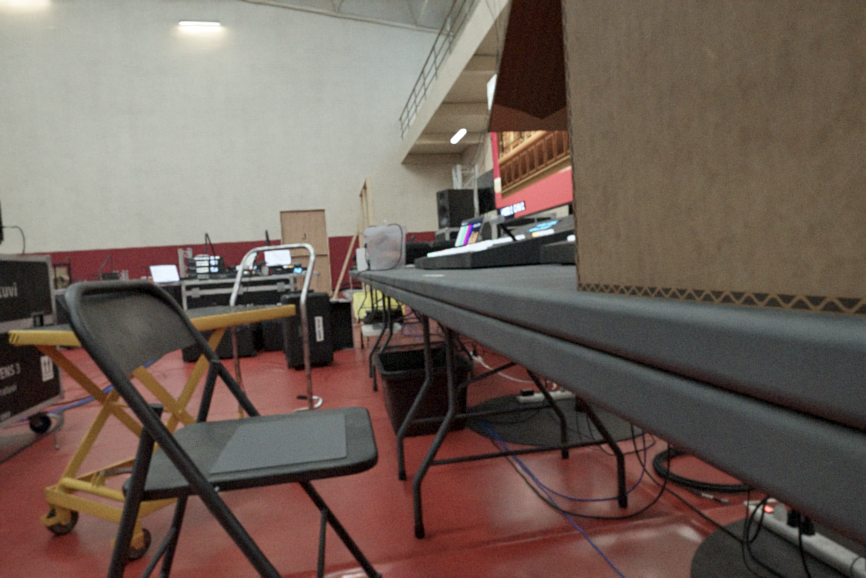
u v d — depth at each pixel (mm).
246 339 4994
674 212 158
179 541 1572
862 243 102
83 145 17388
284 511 1725
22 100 17019
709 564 1274
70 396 3766
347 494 1823
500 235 4337
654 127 165
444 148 18615
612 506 1613
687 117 150
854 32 101
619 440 2158
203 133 18047
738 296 135
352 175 19010
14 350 2557
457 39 18913
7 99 16941
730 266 137
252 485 841
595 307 200
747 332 126
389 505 1718
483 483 1841
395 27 19104
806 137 113
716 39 136
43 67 17095
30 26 16987
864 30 99
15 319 2585
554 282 316
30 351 2694
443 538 1490
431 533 1522
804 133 113
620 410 191
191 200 18053
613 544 1403
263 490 1904
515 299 289
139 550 1494
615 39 183
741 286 134
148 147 17748
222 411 3065
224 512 790
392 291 990
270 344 5297
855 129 102
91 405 3439
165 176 17876
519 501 1687
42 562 1502
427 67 19366
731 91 133
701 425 147
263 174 18451
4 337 2486
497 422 2464
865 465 101
